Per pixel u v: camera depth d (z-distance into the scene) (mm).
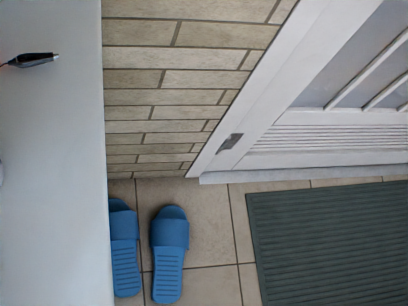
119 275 1131
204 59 700
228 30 633
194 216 1246
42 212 328
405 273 1326
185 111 873
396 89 921
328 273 1272
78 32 381
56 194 334
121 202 1192
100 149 353
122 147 1014
